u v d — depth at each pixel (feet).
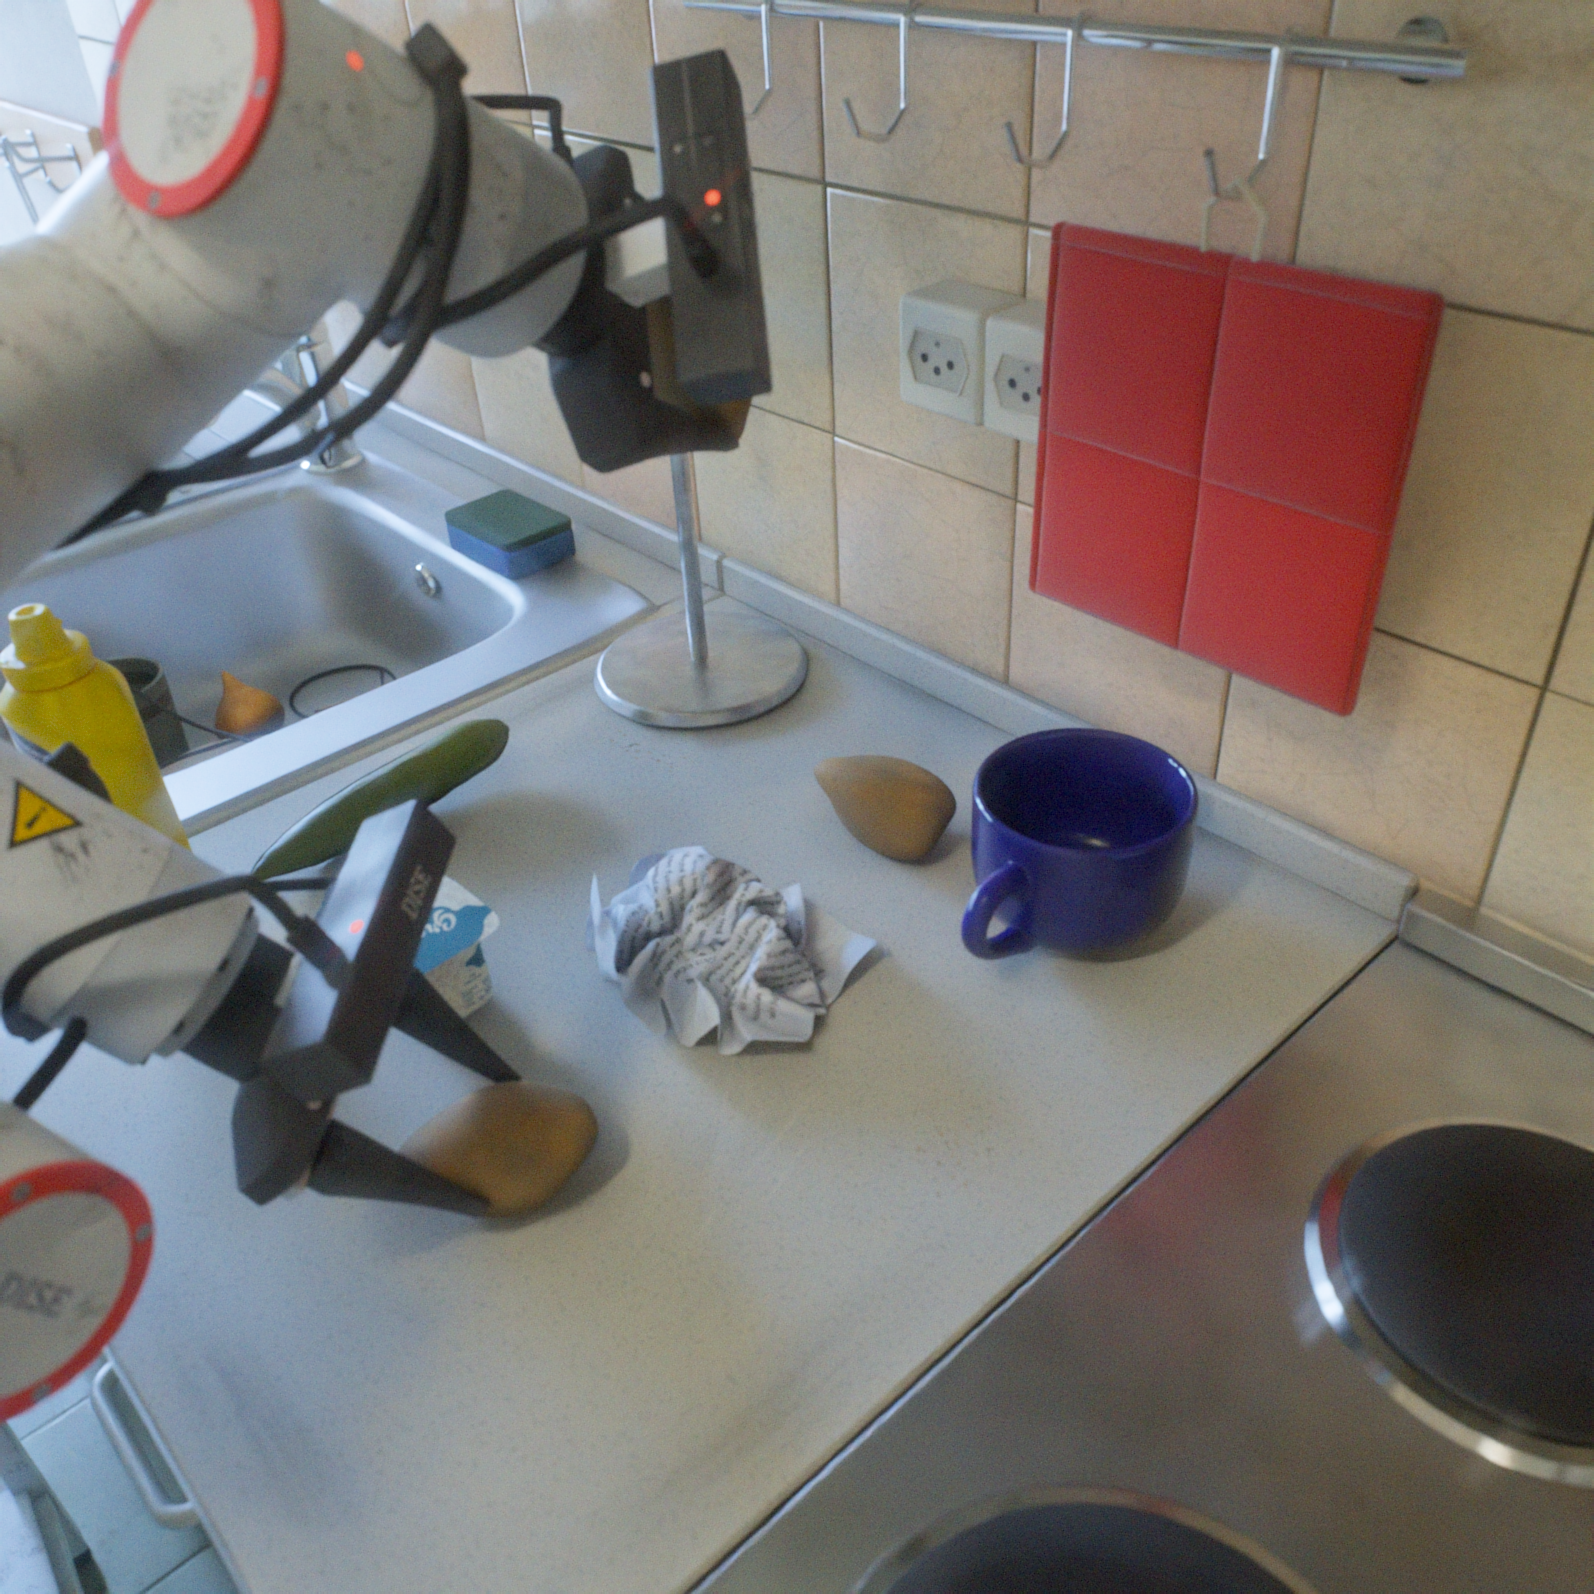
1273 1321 1.805
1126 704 2.686
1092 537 2.326
